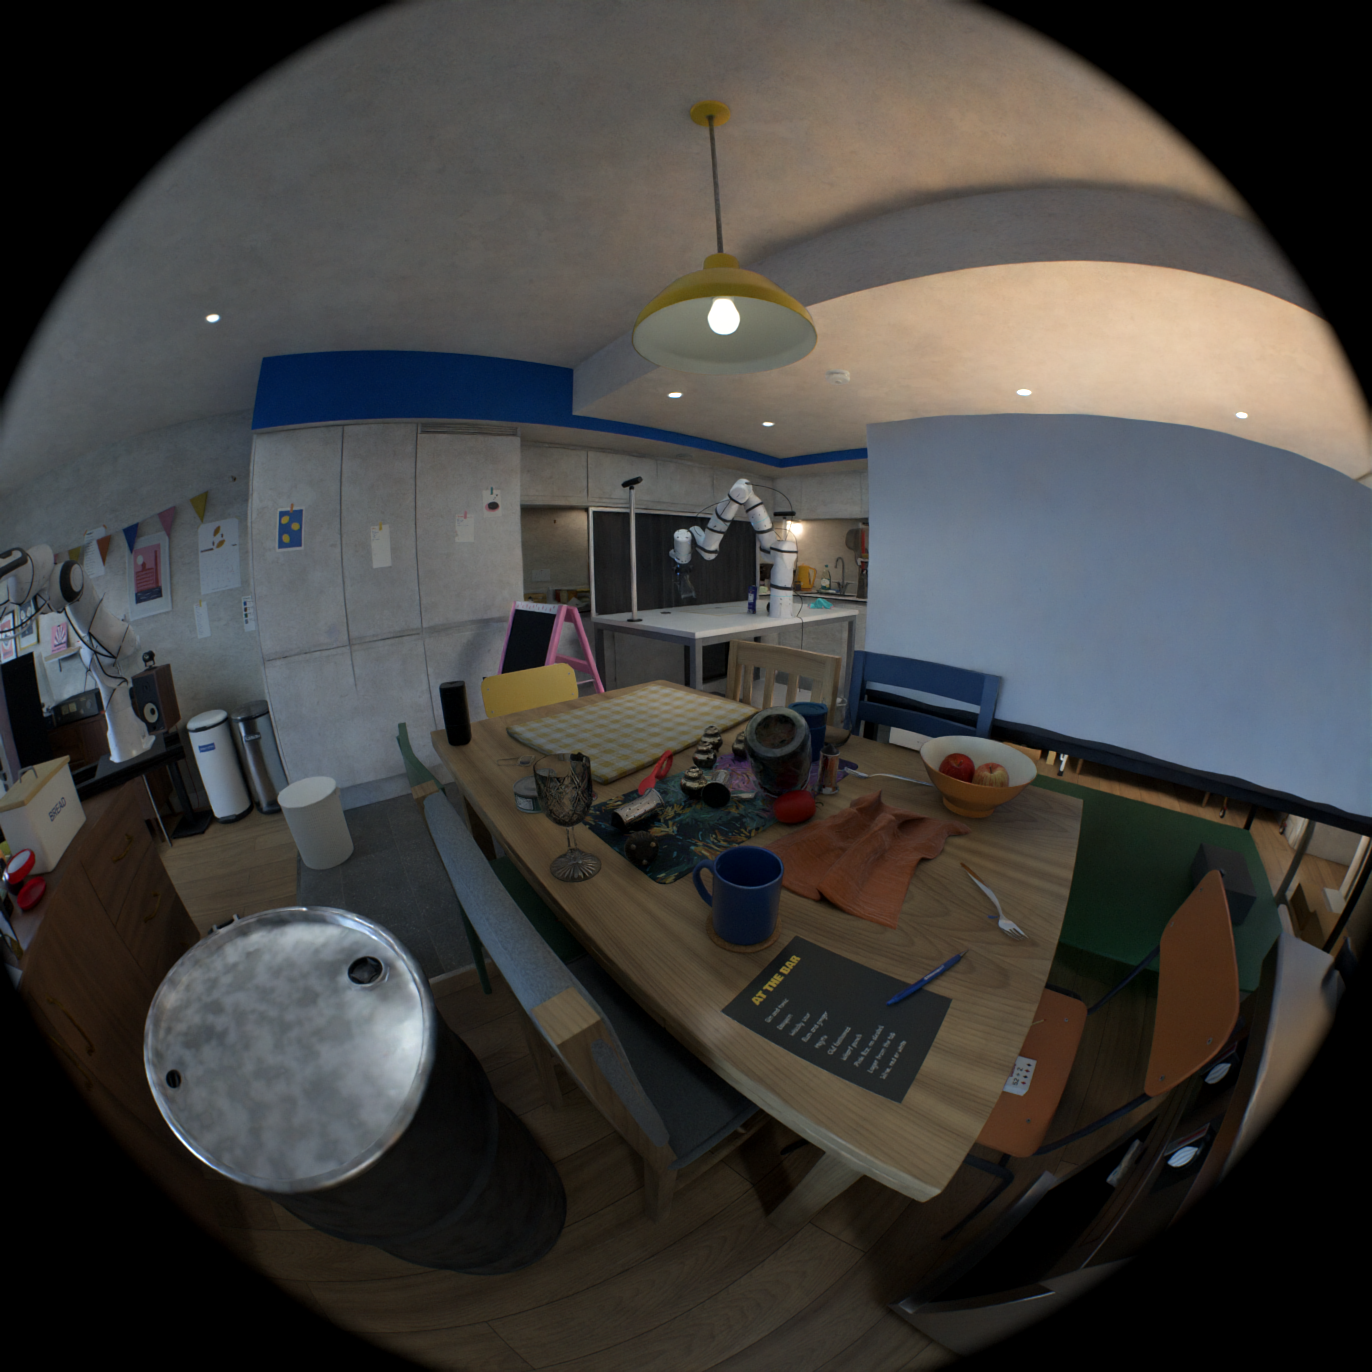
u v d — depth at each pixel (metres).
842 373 1.685
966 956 0.410
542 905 0.925
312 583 1.680
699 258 1.236
